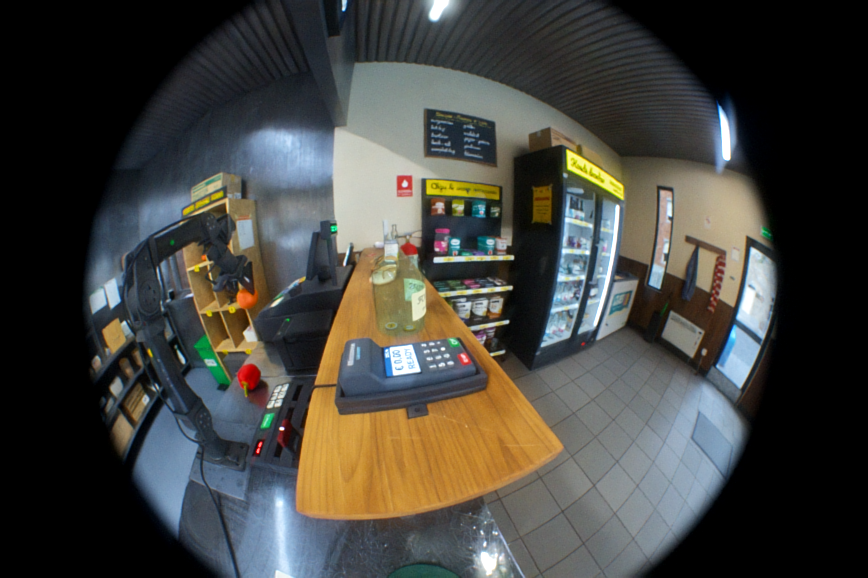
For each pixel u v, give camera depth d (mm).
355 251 1525
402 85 1041
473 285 1583
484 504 220
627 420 942
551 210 1251
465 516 202
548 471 823
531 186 1389
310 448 151
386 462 151
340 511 95
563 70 664
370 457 154
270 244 1293
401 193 1452
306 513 85
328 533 145
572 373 1637
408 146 1308
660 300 1707
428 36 581
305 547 102
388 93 1054
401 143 1284
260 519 112
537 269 1526
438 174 1460
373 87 995
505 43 567
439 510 216
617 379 1404
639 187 1674
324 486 115
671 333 1447
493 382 254
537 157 1219
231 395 368
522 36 429
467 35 544
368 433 181
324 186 1266
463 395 236
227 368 1185
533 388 1544
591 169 1068
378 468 144
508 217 1759
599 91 690
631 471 536
